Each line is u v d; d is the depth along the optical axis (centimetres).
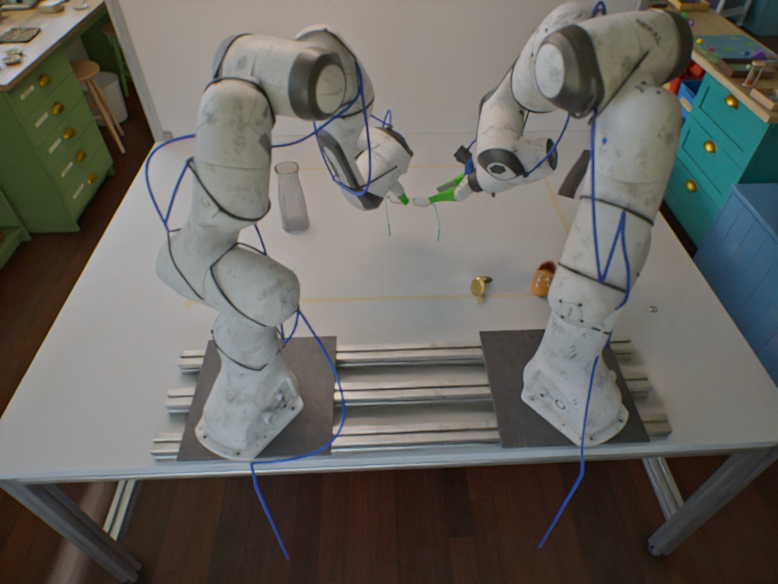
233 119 69.5
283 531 165.5
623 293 79.4
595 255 72.2
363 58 173.9
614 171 69.6
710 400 112.1
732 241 221.2
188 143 188.5
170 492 174.2
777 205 208.2
